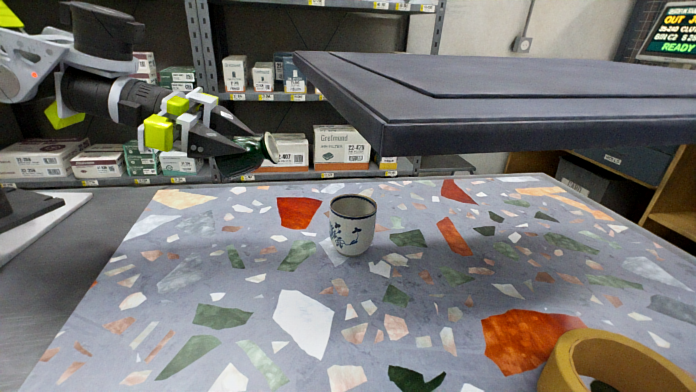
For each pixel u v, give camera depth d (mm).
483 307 372
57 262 411
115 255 426
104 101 372
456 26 1902
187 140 377
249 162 415
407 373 297
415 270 425
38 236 451
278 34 1764
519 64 342
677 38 1620
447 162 2070
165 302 359
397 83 204
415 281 406
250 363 299
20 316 336
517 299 386
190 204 552
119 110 368
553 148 145
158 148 342
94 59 348
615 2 1997
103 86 370
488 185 672
